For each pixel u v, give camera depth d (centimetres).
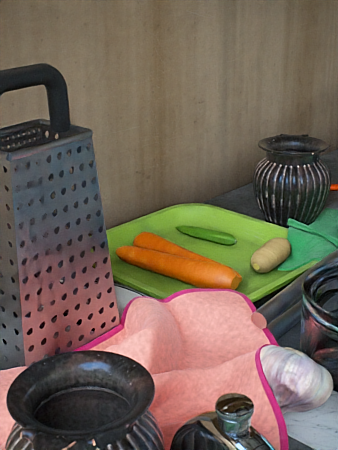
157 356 57.5
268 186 86.7
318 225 89.0
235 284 71.8
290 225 82.4
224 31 95.7
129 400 43.7
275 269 77.9
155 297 69.1
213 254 81.7
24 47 74.2
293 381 52.2
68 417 47.8
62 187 55.8
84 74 80.7
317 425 53.6
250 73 101.8
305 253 78.6
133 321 63.5
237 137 103.3
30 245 54.4
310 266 74.1
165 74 89.8
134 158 89.5
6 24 72.1
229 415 38.4
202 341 64.4
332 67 116.6
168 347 59.3
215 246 83.7
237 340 63.8
